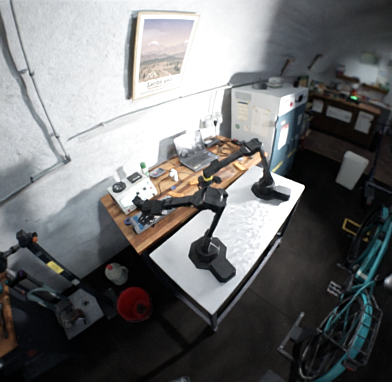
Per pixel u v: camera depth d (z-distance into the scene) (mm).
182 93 1441
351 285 1072
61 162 1025
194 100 1628
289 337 1145
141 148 1549
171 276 856
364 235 1385
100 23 584
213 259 865
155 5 662
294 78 3043
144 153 1612
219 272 809
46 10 366
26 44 420
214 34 1110
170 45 930
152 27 749
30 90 593
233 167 1613
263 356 1068
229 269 817
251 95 1668
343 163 2361
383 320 1012
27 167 842
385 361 722
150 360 1083
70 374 875
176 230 1247
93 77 818
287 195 1178
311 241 1856
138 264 1802
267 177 1198
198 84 1498
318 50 2680
